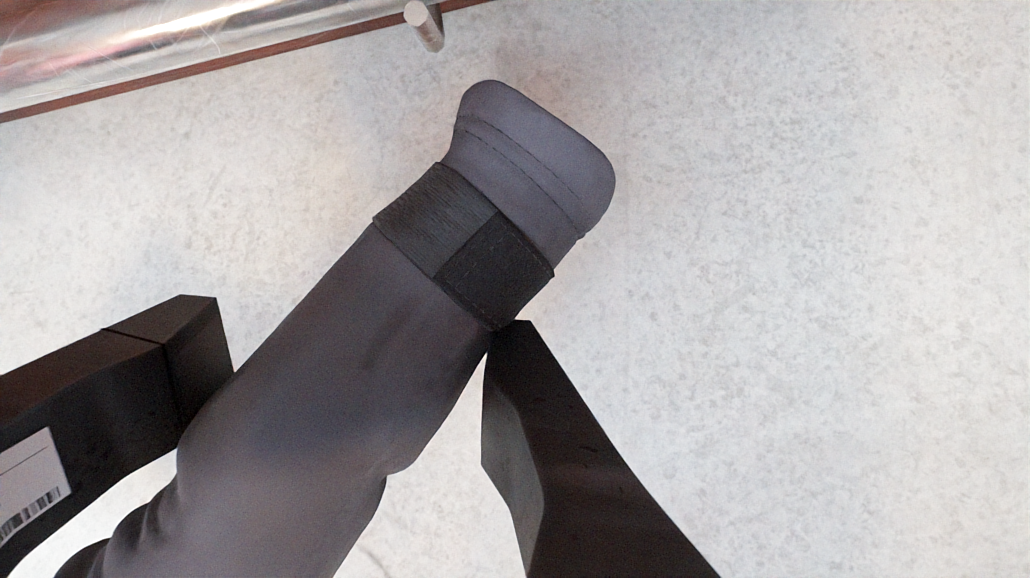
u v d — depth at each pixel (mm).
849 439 170
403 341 107
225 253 203
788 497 170
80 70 142
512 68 198
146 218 209
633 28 195
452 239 108
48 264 211
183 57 144
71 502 98
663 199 186
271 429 104
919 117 179
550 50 197
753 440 173
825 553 167
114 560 108
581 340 183
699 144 187
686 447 175
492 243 108
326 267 198
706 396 176
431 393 112
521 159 108
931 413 168
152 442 111
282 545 106
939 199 175
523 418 93
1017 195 173
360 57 206
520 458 94
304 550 108
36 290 211
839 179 180
